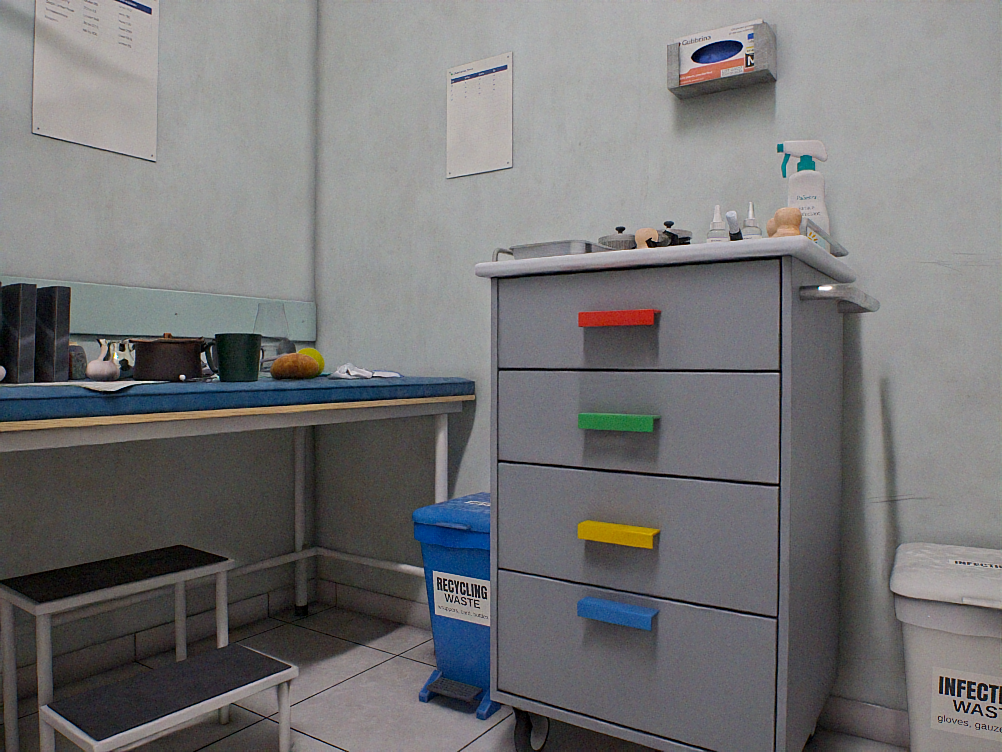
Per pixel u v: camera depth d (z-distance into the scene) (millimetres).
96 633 1711
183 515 1904
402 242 2077
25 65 1570
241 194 2048
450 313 1985
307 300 2252
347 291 2198
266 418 1387
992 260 1303
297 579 2130
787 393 1047
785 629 1049
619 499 1193
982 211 1311
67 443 1081
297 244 2217
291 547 2204
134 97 1778
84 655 1679
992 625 1033
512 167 1872
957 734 1076
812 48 1471
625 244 1550
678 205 1631
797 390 1075
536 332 1278
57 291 1315
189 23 1903
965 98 1323
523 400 1293
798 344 1079
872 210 1413
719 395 1102
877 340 1411
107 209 1731
